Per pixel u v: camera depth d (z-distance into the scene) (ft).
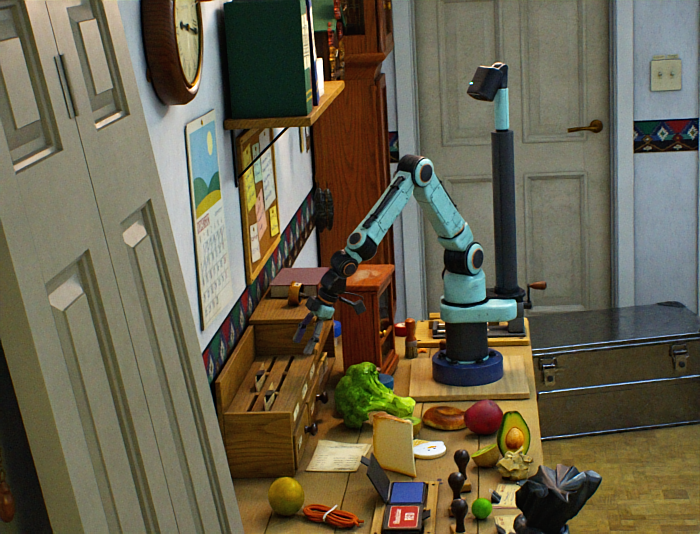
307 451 9.361
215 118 9.189
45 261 4.810
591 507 14.065
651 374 15.960
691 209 17.523
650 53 17.105
